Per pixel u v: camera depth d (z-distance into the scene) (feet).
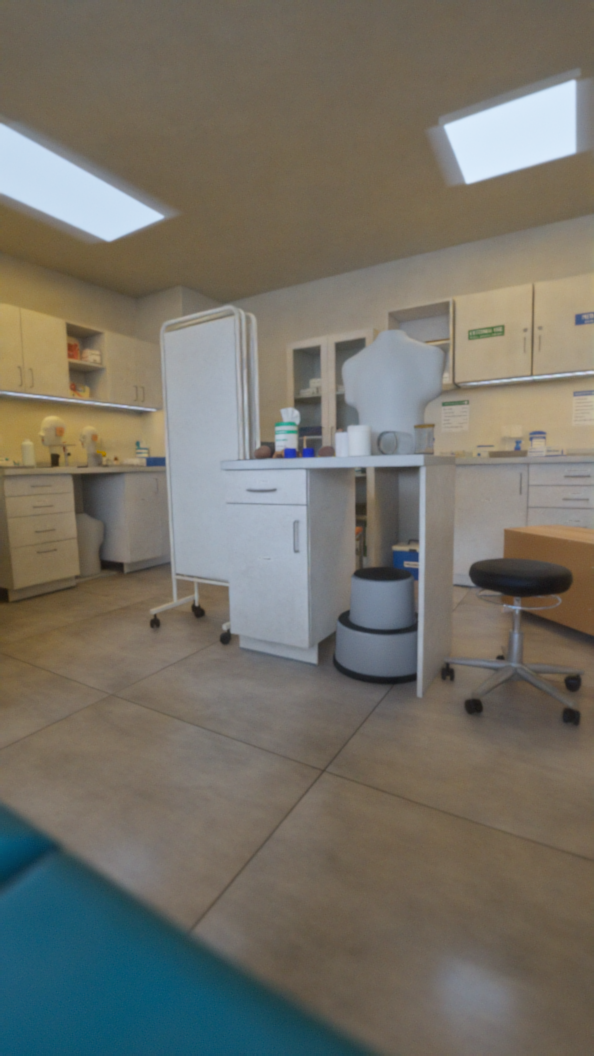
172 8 5.241
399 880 3.132
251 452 8.152
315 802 3.922
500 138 7.455
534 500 9.637
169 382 8.352
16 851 0.975
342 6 5.273
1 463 10.269
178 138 7.501
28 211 9.471
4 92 6.354
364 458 5.617
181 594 10.679
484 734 4.849
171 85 6.398
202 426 8.069
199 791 4.087
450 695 5.708
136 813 3.823
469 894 3.002
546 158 7.956
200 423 8.084
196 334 7.908
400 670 6.030
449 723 5.083
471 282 11.459
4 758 4.583
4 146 7.327
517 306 10.089
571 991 2.377
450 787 4.056
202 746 4.769
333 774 4.289
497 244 11.053
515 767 4.292
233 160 8.114
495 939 2.691
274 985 2.477
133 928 0.786
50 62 5.905
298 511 6.278
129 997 0.669
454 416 12.047
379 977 2.504
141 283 13.509
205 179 8.646
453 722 5.101
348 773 4.292
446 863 3.257
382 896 3.014
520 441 10.379
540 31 5.582
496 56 5.976
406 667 6.048
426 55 5.973
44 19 5.287
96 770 4.394
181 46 5.768
